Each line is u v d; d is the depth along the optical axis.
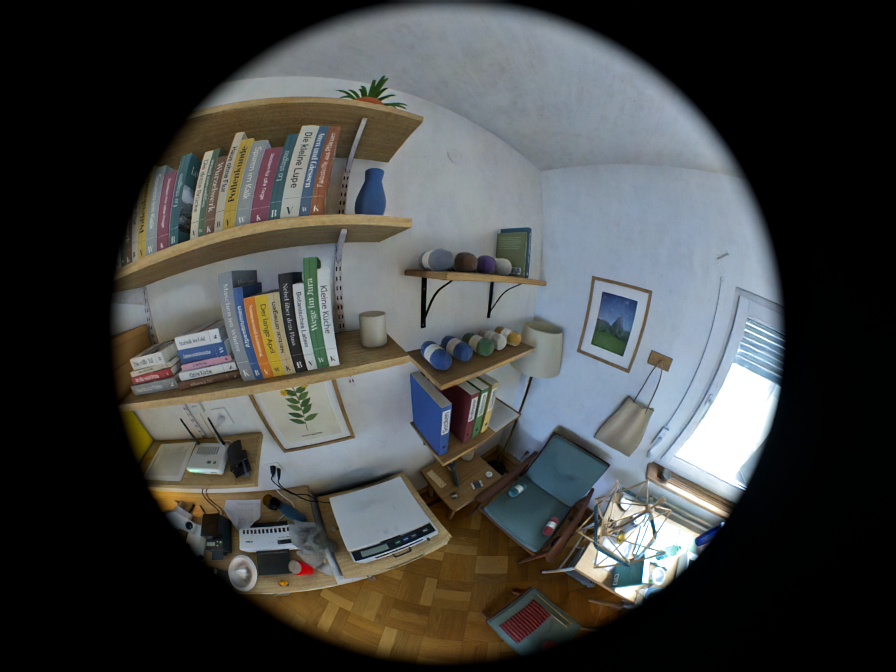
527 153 0.737
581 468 0.792
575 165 0.685
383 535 0.419
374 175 0.334
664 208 0.352
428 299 0.750
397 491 0.664
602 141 0.362
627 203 0.536
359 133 0.244
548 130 0.462
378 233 0.399
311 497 0.558
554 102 0.260
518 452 1.538
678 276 0.406
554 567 0.405
